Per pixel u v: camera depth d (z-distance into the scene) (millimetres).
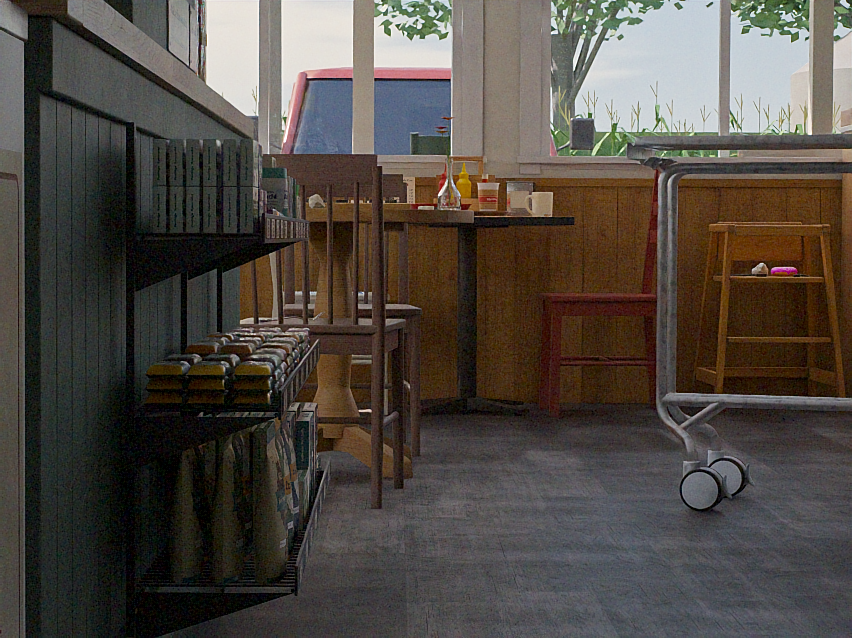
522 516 5305
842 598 4123
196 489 2662
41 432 2054
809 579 4350
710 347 8927
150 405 2631
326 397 6268
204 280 3785
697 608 4004
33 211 2042
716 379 8405
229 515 2631
